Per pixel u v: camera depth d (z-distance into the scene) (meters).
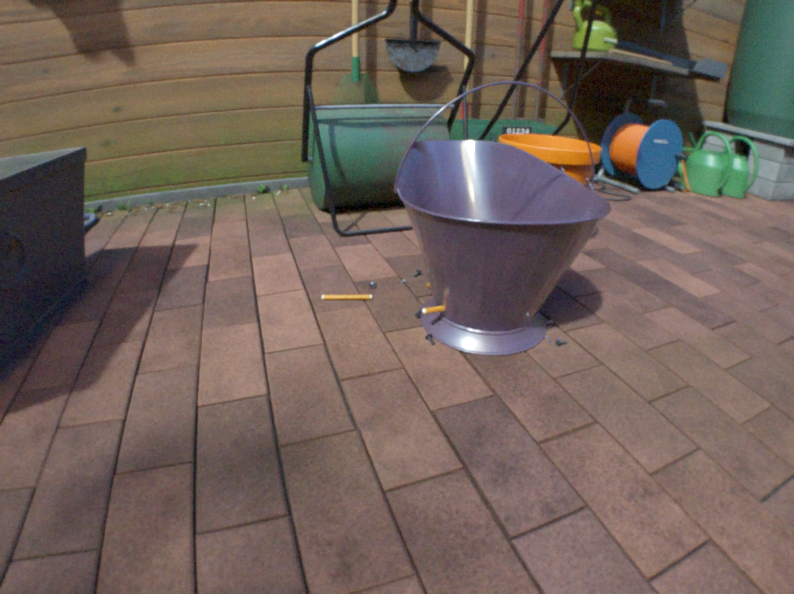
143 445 0.505
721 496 0.435
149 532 0.398
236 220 1.299
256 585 0.361
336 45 1.451
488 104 1.751
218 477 0.473
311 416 0.571
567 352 0.711
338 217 1.327
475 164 0.878
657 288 0.932
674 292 0.916
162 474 0.468
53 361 0.646
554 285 0.667
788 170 1.839
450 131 1.386
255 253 1.070
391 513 0.453
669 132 1.668
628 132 1.767
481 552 0.400
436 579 0.375
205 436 0.529
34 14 1.058
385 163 1.263
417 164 0.816
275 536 0.411
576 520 0.427
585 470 0.489
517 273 0.604
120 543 0.381
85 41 1.155
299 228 1.234
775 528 0.386
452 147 0.885
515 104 1.724
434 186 0.858
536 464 0.500
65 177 0.754
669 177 1.785
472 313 0.681
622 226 1.328
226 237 1.170
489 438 0.540
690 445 0.512
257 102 1.454
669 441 0.522
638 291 0.918
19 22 1.052
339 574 0.377
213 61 1.339
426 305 0.820
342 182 1.252
